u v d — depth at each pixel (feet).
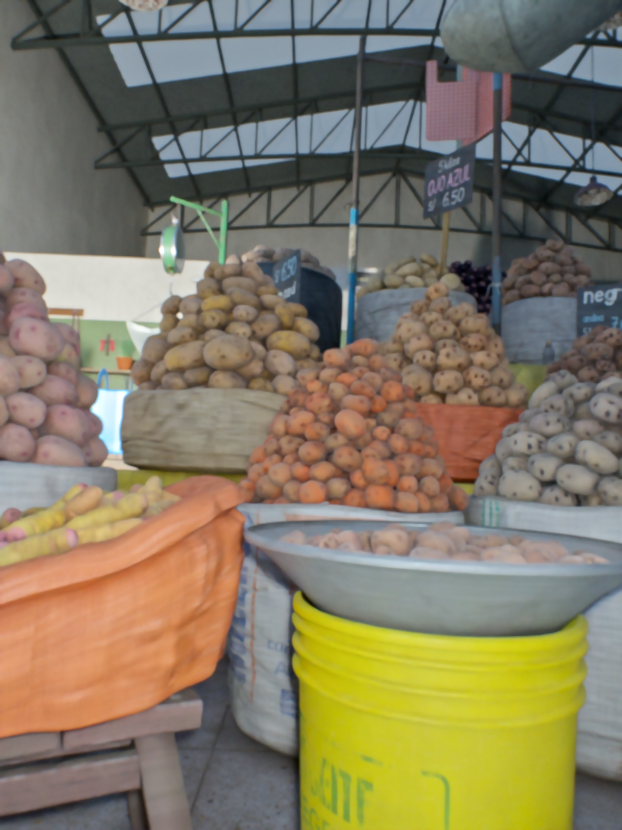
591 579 1.509
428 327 5.471
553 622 1.672
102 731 1.775
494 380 5.073
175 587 1.734
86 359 16.877
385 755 1.629
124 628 1.609
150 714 1.841
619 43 25.504
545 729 1.642
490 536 2.181
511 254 46.562
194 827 2.630
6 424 2.947
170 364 4.783
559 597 1.547
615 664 3.080
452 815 1.569
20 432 2.930
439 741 1.585
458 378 4.902
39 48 25.551
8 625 1.506
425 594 1.518
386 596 1.576
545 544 1.986
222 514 2.052
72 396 3.312
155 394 4.692
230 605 2.007
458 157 7.221
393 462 3.412
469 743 1.578
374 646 1.663
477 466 4.807
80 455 3.136
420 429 3.585
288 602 3.229
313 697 1.840
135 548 1.648
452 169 7.327
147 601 1.646
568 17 4.774
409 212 46.886
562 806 1.690
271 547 1.694
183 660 1.792
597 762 3.095
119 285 17.114
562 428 3.618
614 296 6.345
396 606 1.597
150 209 46.322
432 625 1.613
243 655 3.418
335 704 1.743
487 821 1.571
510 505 3.517
